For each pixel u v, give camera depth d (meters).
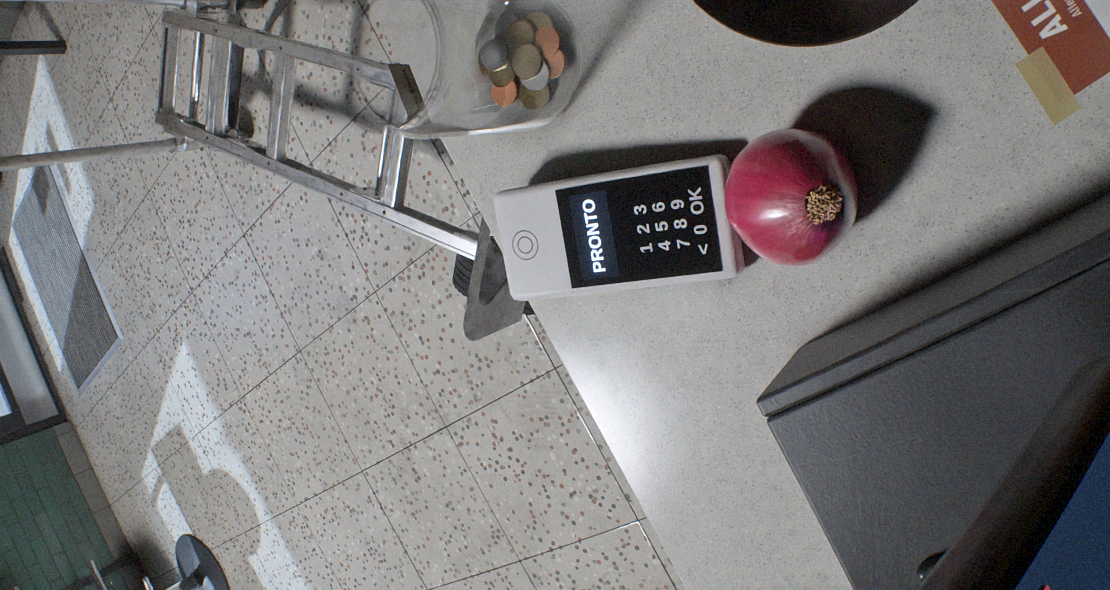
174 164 2.377
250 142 1.774
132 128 2.477
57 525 3.037
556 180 0.548
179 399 2.676
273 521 2.516
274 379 2.323
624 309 0.543
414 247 1.897
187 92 2.264
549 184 0.507
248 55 2.077
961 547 0.184
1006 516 0.186
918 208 0.425
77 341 3.055
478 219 1.776
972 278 0.371
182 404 2.668
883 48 0.415
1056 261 0.308
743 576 0.539
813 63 0.438
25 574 2.838
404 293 1.948
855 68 0.426
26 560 2.867
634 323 0.541
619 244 0.495
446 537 2.073
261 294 2.264
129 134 2.494
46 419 3.237
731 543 0.538
